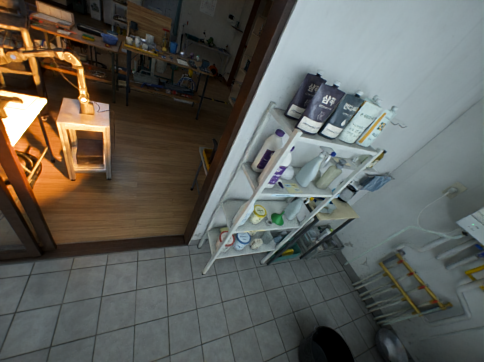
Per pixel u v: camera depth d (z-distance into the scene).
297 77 0.840
